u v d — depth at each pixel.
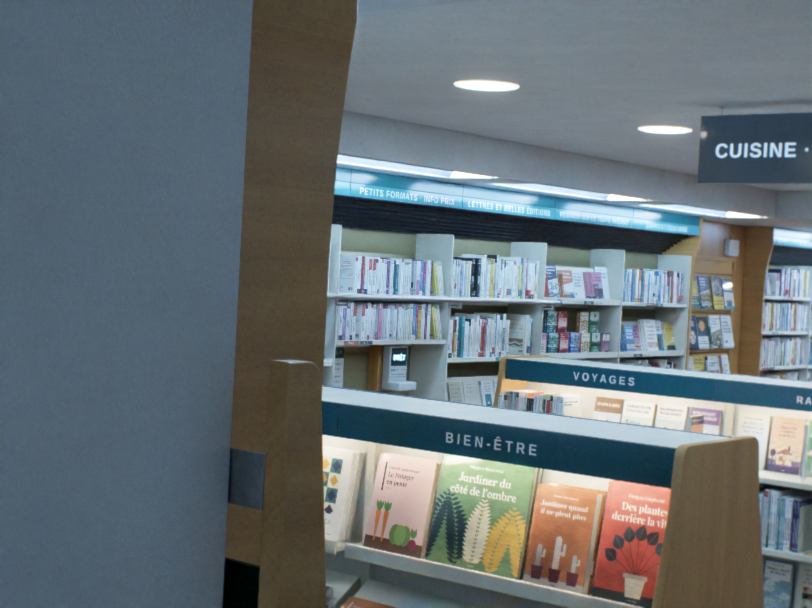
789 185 8.646
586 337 8.581
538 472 3.382
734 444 3.154
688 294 9.494
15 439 1.292
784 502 5.071
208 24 1.451
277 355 1.849
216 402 1.488
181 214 1.436
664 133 6.054
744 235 10.472
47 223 1.307
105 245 1.361
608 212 8.525
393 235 7.401
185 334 1.448
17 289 1.285
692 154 6.949
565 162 7.176
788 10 3.264
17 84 1.273
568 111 5.444
